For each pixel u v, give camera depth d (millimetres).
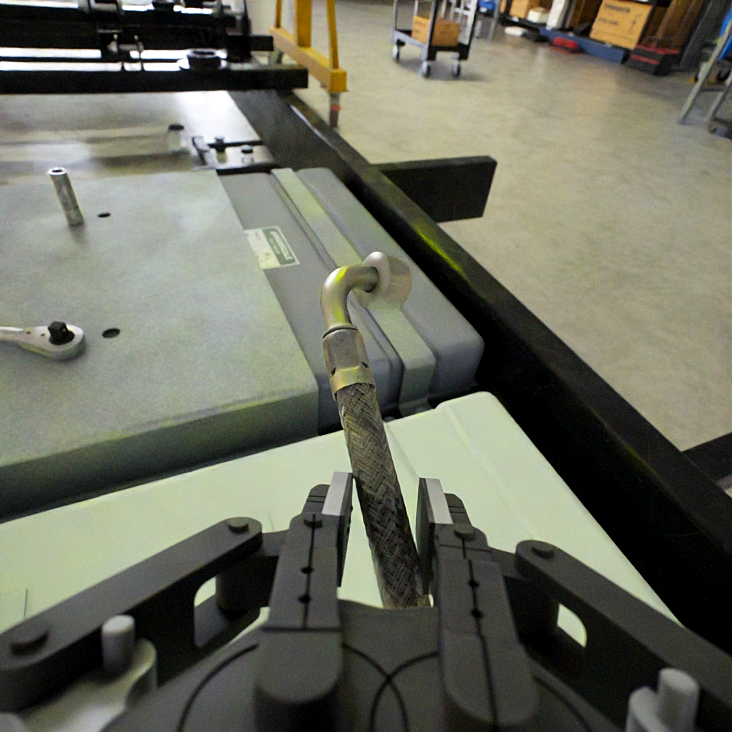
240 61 1533
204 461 505
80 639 77
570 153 2863
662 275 1868
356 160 928
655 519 433
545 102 3718
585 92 4072
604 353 1482
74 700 73
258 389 485
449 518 130
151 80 1146
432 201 1136
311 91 3430
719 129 3503
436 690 71
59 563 351
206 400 469
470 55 4903
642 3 4982
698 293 1789
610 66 5027
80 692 75
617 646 87
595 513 502
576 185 2491
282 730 59
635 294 1749
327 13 2578
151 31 2124
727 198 2517
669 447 445
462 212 1195
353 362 172
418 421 485
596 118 3488
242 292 607
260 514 391
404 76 3994
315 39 4898
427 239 711
